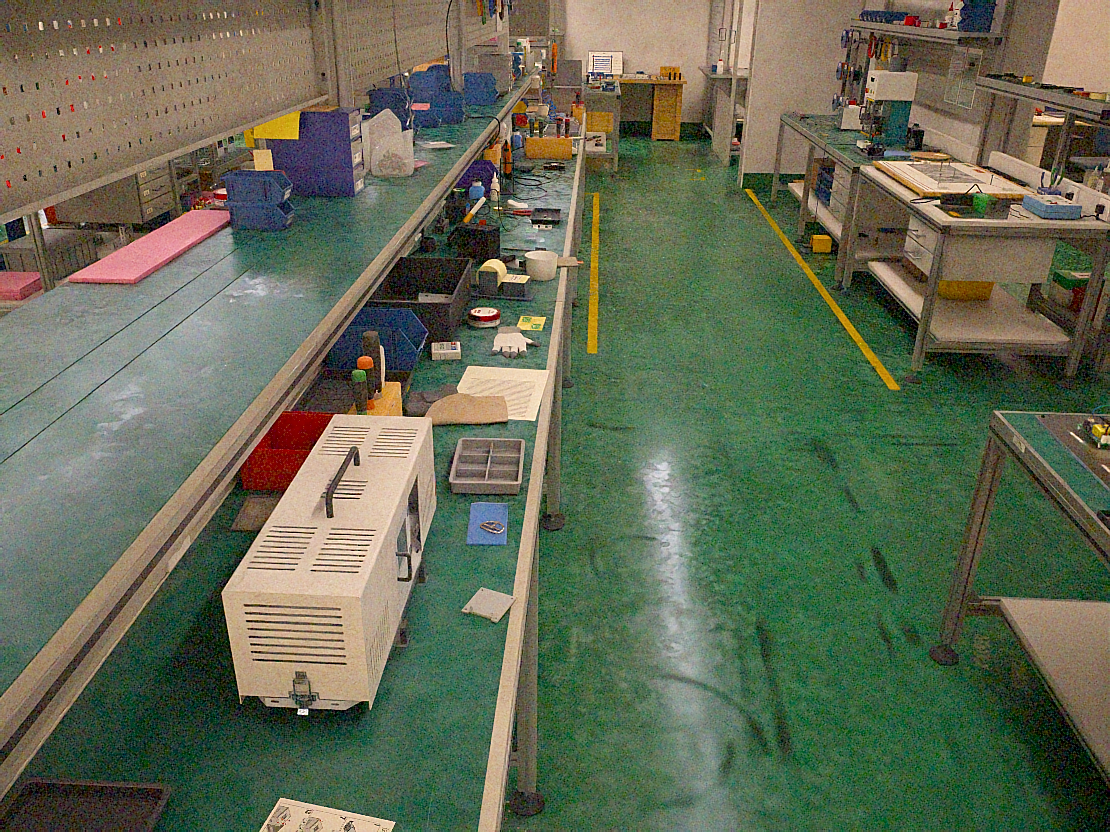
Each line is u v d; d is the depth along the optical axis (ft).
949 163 16.449
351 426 4.891
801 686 7.864
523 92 18.316
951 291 15.561
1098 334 14.325
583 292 18.092
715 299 17.805
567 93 23.788
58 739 3.743
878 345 15.591
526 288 9.192
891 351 15.336
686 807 6.676
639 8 36.730
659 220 23.932
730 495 10.845
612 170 30.561
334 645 3.635
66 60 4.340
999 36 16.356
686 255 20.769
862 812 6.659
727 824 6.545
